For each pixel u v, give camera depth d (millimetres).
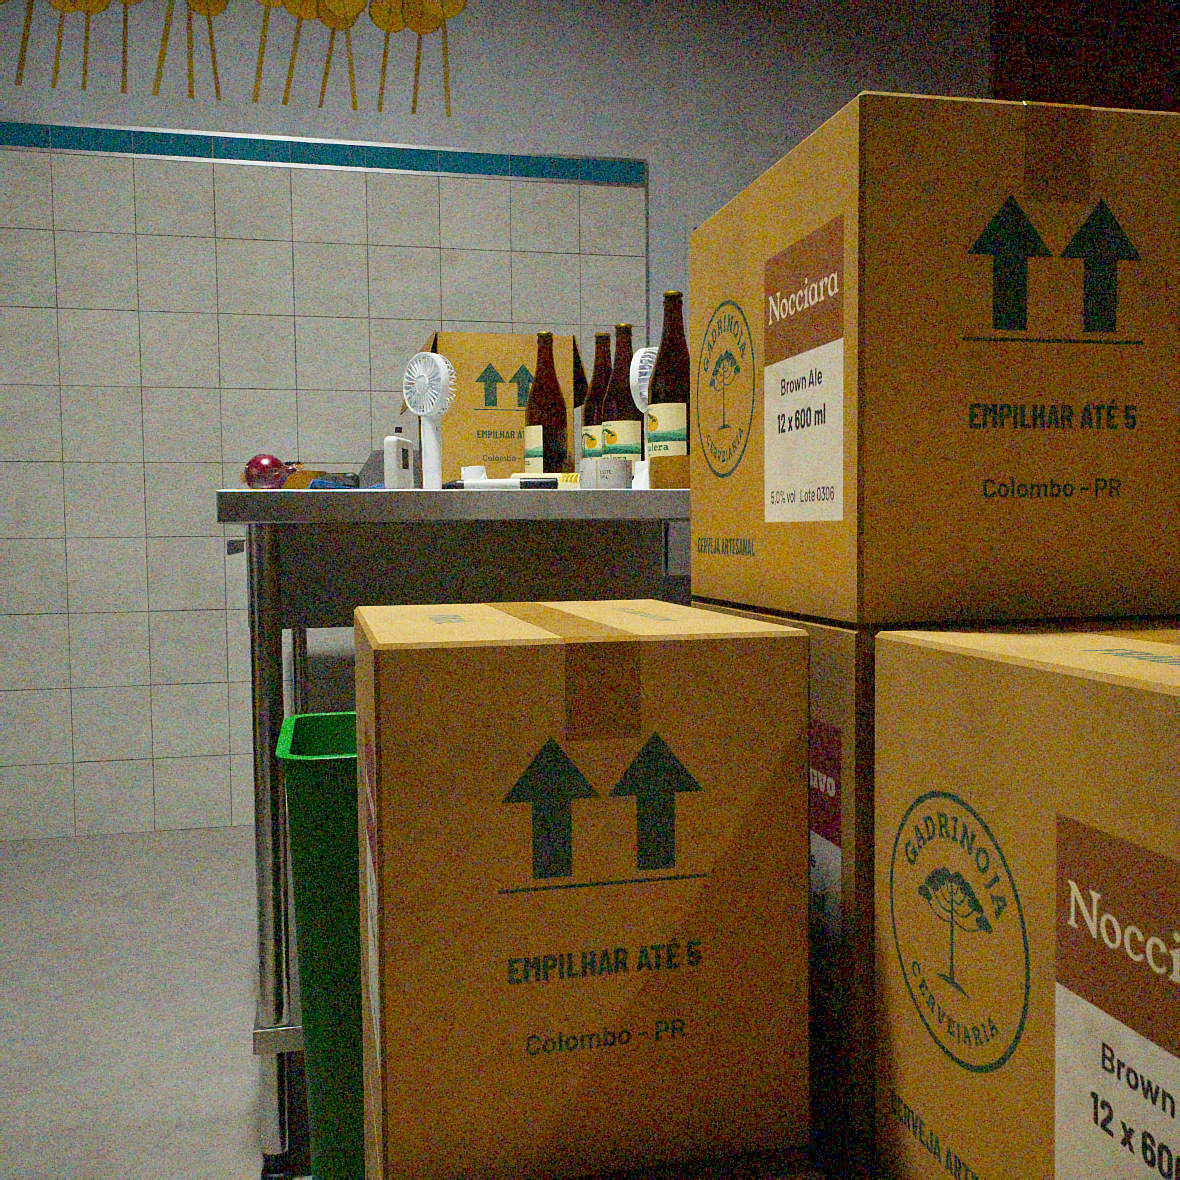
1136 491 713
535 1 3313
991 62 3623
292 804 1106
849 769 694
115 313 3114
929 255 676
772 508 806
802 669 673
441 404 1837
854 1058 697
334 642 3280
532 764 639
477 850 635
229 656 3221
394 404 3283
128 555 3151
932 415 682
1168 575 721
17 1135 1597
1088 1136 482
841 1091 716
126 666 3164
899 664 633
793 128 3497
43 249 3069
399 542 1723
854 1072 697
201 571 3194
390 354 3274
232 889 2673
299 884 1113
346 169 3222
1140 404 711
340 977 1119
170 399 3154
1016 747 525
